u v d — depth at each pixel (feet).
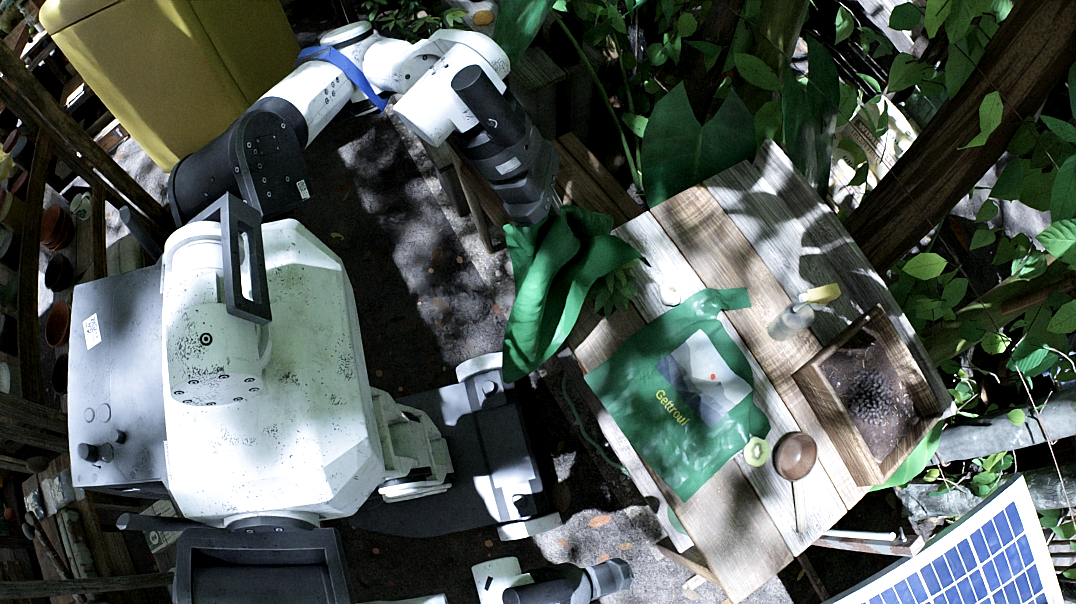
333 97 1.910
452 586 4.909
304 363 1.208
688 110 3.693
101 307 1.111
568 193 4.970
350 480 1.219
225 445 1.065
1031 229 6.416
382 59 1.872
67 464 2.818
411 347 5.922
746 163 3.749
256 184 1.381
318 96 1.796
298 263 1.320
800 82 4.340
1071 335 3.342
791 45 4.036
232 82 5.066
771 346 3.212
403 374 5.805
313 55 1.901
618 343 3.252
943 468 5.061
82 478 0.903
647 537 5.060
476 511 4.715
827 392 2.782
